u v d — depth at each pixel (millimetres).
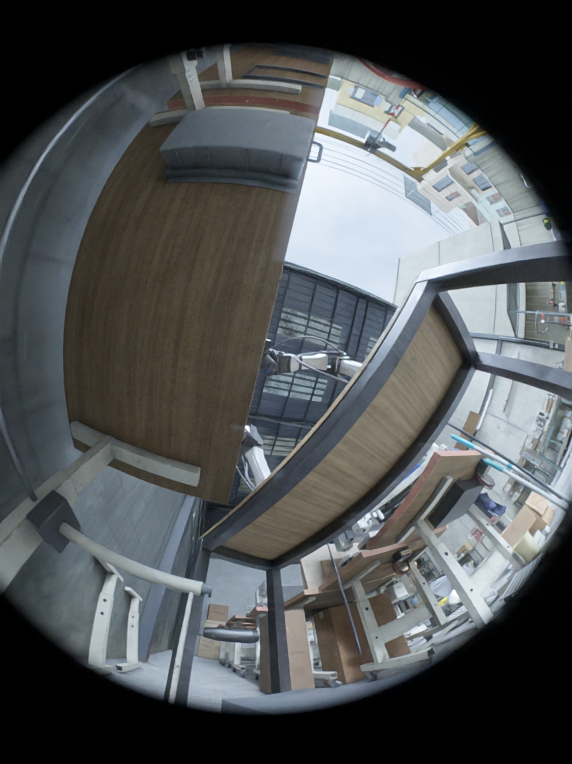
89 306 320
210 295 328
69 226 229
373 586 809
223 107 160
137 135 183
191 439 396
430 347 324
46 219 153
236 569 3606
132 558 767
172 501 1757
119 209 264
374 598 625
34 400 273
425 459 619
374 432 368
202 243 302
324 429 340
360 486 407
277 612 291
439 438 4848
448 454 451
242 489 7343
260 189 272
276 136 168
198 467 409
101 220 266
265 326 343
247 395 374
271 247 307
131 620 411
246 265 315
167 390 369
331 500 415
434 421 349
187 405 377
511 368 177
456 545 2304
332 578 684
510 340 2290
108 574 457
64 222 207
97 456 319
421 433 370
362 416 357
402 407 356
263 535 448
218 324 341
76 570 279
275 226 296
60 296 301
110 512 627
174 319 336
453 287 210
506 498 1505
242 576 3414
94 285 308
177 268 313
